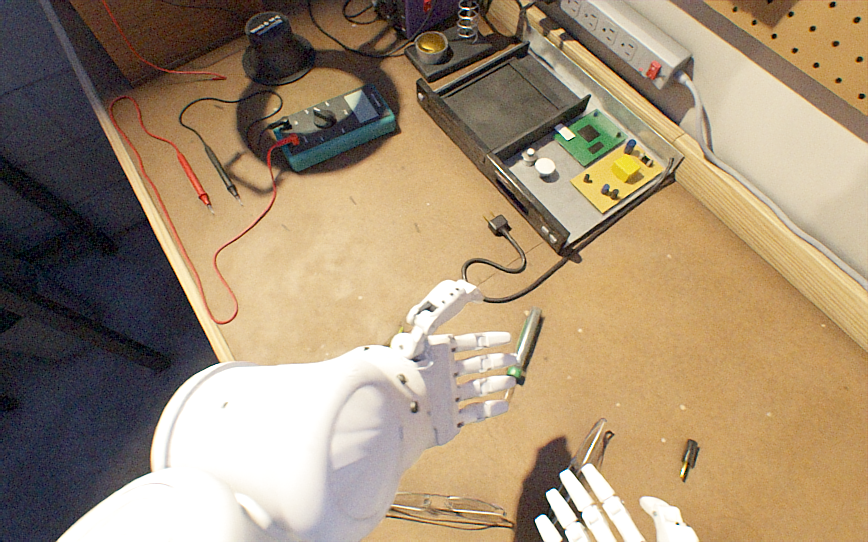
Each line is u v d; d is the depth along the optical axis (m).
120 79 0.801
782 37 0.485
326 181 0.708
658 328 0.607
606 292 0.629
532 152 0.694
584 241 0.656
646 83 0.687
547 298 0.625
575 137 0.722
